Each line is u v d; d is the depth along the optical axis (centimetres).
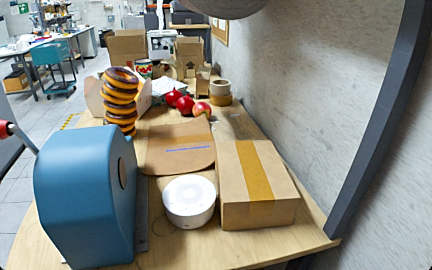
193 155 66.5
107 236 33.0
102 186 31.1
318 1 45.2
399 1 27.7
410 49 23.8
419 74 26.8
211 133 76.8
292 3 54.9
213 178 58.5
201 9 47.1
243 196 41.8
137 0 669.9
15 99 323.7
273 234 44.3
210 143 72.1
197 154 66.9
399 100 27.0
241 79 101.3
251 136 76.6
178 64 116.6
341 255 45.2
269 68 72.5
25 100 319.5
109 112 69.3
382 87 28.6
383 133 29.4
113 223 31.9
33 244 39.5
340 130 43.8
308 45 51.0
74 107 296.6
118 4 663.9
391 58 26.6
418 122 27.7
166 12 442.1
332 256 48.3
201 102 83.6
